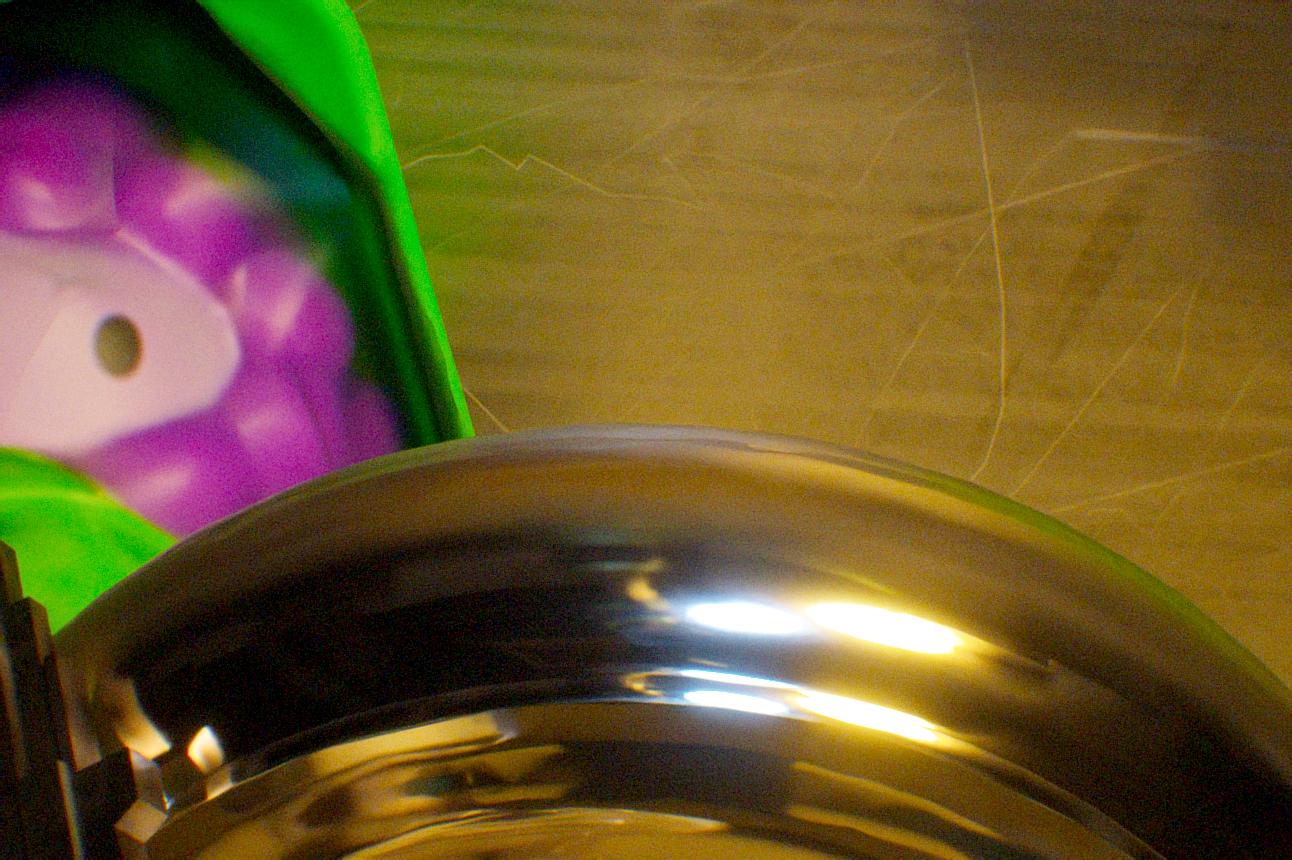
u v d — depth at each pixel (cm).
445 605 11.3
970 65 24.6
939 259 25.6
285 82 19.1
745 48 24.5
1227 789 11.6
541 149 25.0
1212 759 11.6
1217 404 26.4
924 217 25.4
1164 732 11.5
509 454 11.7
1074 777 11.4
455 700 11.3
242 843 11.6
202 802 11.5
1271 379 26.3
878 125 24.9
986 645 11.3
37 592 19.9
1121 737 11.4
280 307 20.6
